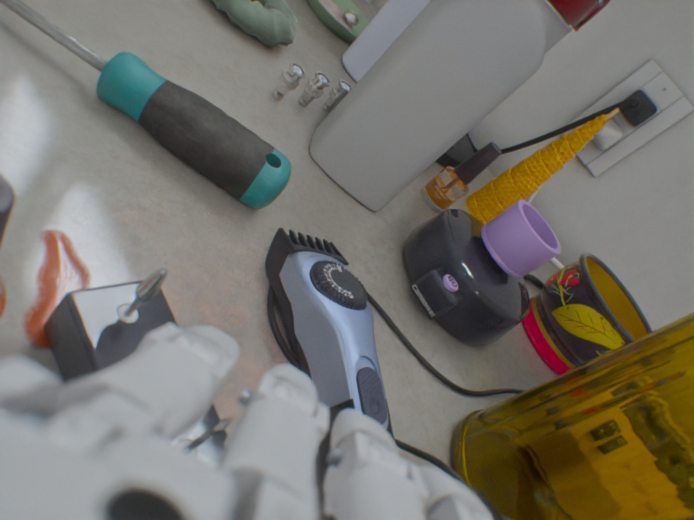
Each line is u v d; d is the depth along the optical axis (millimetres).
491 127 638
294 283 232
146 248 213
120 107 240
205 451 153
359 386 207
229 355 99
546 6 271
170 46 310
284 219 290
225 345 100
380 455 90
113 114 244
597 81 563
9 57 221
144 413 55
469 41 283
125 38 284
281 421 77
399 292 330
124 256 204
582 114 571
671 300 549
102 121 237
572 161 588
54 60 238
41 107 217
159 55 297
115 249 203
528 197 523
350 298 229
